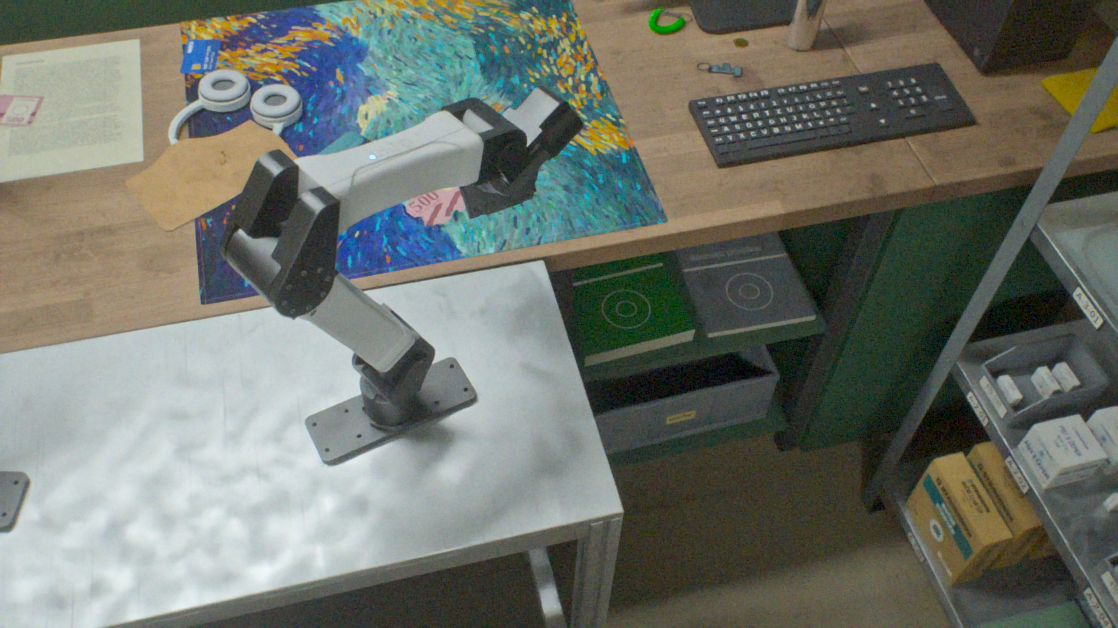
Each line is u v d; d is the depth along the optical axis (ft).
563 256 4.836
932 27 5.985
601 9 5.965
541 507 3.931
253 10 10.286
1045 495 5.385
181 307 4.530
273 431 4.088
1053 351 5.837
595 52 5.723
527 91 5.493
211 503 3.887
